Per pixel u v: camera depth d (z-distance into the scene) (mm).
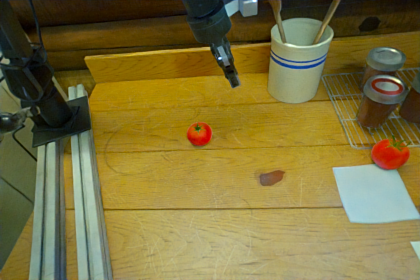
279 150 594
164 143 643
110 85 826
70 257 482
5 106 680
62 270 454
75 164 575
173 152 622
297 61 592
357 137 595
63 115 639
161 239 487
